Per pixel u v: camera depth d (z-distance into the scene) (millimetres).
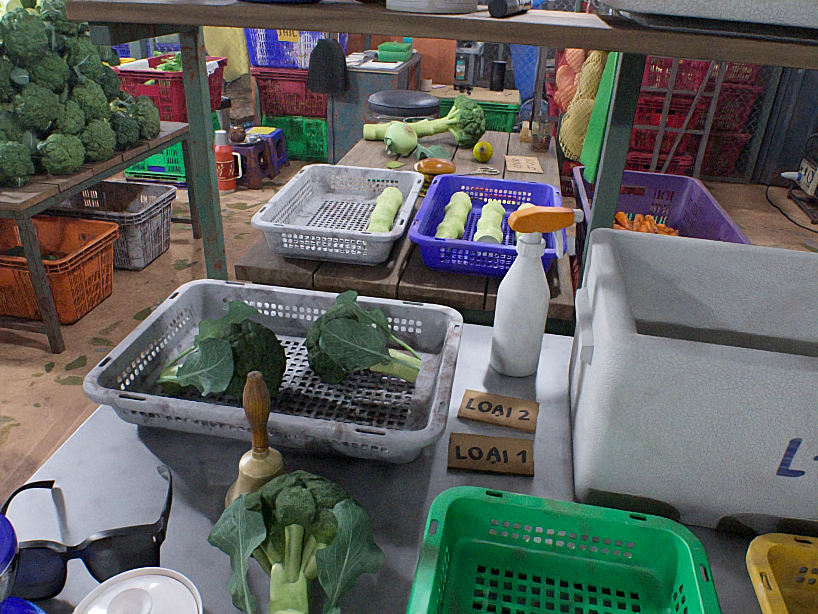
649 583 568
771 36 549
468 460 713
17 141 2209
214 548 595
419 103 2831
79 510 626
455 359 777
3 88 2152
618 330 577
